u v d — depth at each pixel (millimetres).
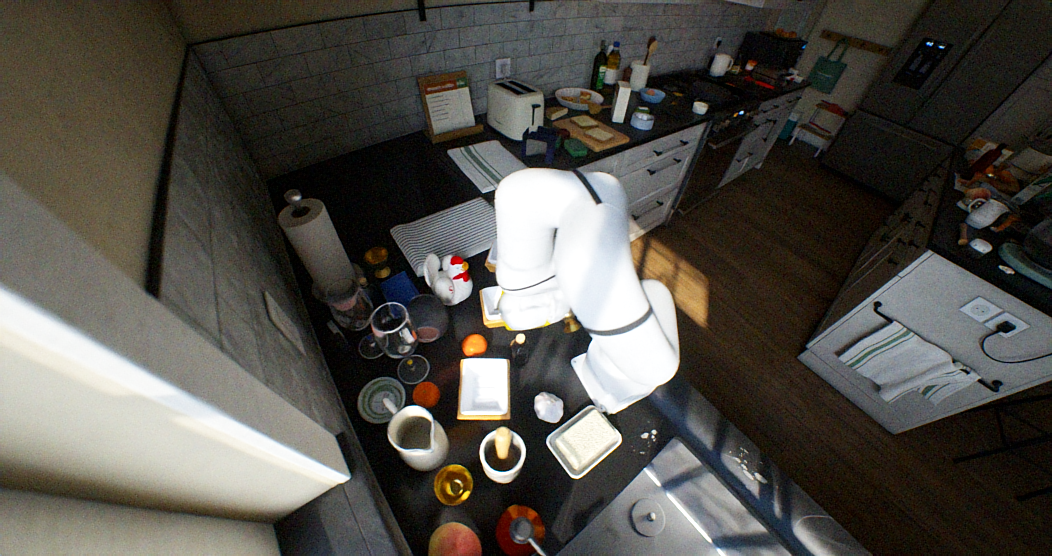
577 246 308
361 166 1215
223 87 901
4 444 130
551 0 1371
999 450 1197
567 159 1281
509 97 1241
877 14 2817
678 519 709
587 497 534
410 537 485
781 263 2279
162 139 360
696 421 623
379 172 1186
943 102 2351
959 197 1323
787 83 2353
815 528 491
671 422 622
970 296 1036
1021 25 1849
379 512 382
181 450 207
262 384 295
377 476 543
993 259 1012
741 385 1638
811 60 3446
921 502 1236
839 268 2273
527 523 369
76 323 124
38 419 134
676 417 629
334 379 659
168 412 182
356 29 1026
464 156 1258
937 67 2291
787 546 489
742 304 2006
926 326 1186
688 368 1704
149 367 158
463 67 1354
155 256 233
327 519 370
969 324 1065
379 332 517
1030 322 922
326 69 1051
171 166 334
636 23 1750
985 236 1112
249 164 949
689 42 2143
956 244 1061
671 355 389
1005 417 1489
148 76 397
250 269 475
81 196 182
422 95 1272
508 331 755
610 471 563
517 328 553
